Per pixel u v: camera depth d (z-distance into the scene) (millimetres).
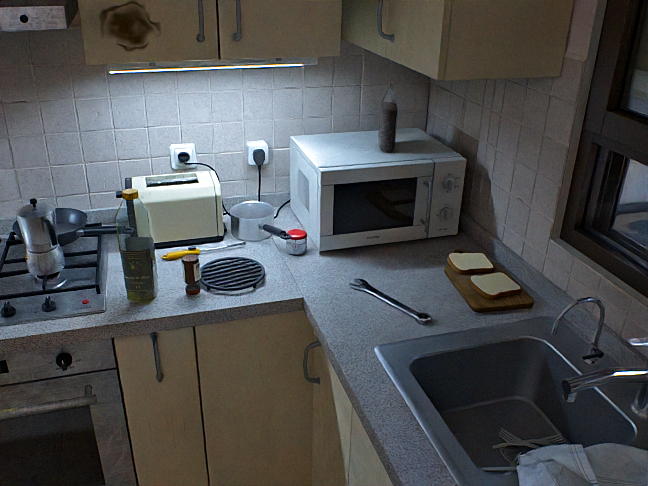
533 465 1061
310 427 1838
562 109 1463
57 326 1432
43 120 1781
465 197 1962
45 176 1852
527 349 1444
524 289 1636
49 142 1813
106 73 1780
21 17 1243
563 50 1423
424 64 1410
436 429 1150
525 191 1647
